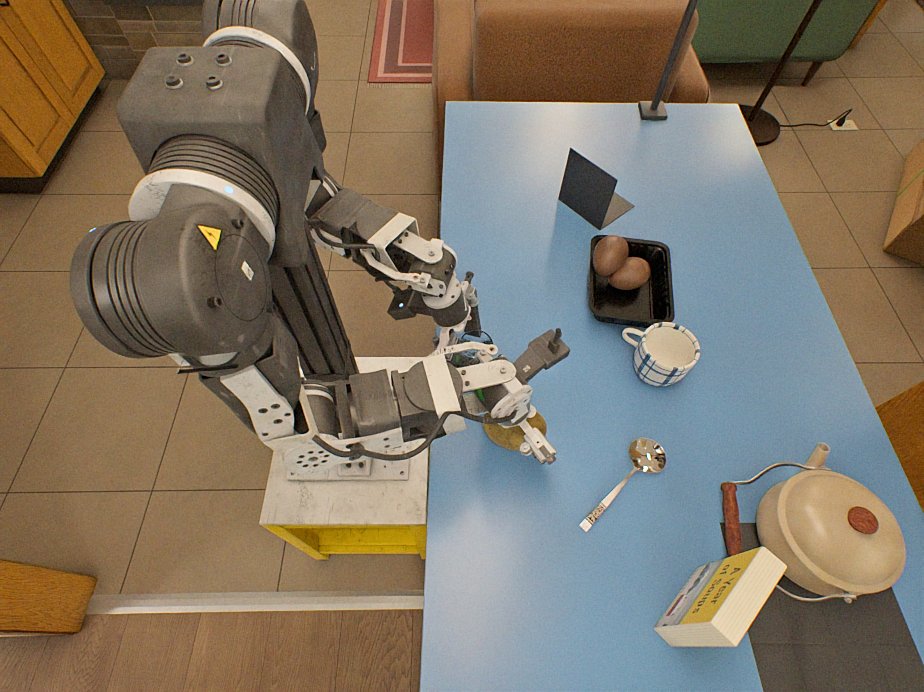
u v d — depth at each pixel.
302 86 0.489
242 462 1.493
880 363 1.678
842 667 0.639
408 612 1.291
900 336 1.734
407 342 1.712
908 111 2.384
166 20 2.246
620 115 1.223
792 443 0.792
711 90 2.471
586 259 0.986
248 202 0.375
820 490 0.638
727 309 0.925
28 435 1.535
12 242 1.937
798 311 0.923
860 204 2.065
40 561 1.352
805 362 0.868
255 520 1.407
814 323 0.910
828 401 0.830
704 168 1.125
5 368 1.654
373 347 1.701
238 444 1.522
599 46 1.354
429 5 2.874
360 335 1.726
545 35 1.330
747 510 0.738
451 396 0.517
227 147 0.384
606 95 1.475
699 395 0.834
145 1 2.157
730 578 0.557
